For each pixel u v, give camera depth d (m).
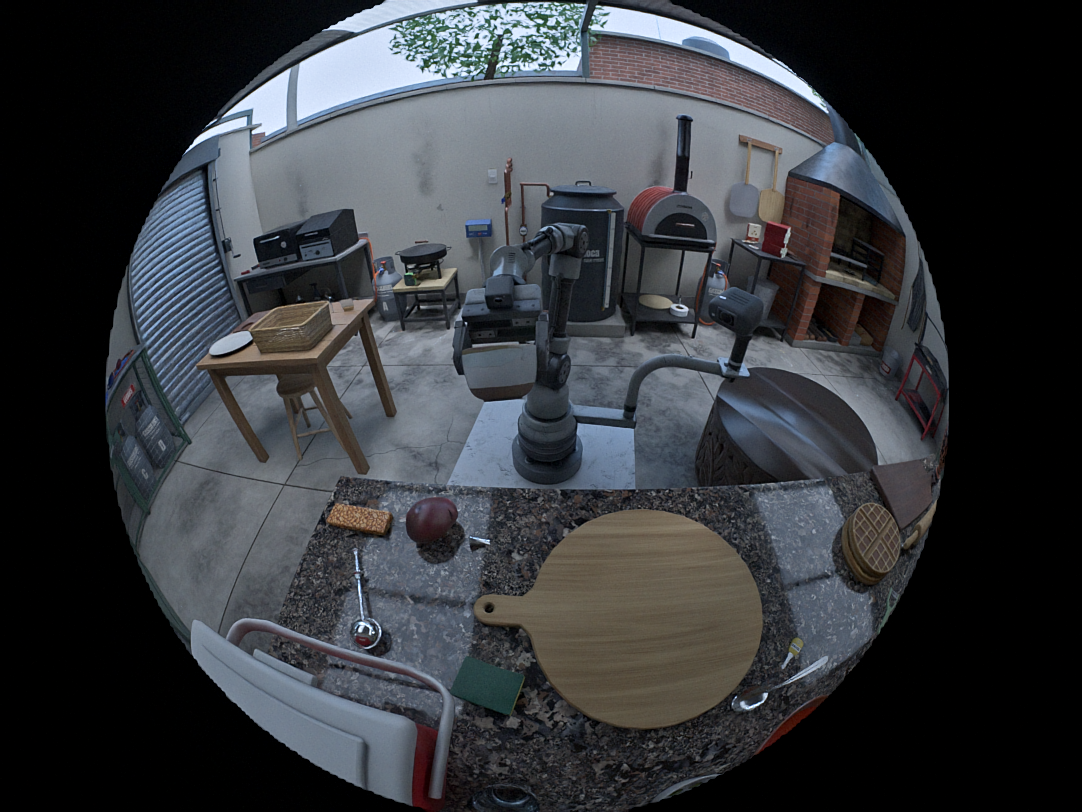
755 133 2.173
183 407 2.103
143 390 1.616
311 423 2.107
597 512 0.575
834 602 0.370
